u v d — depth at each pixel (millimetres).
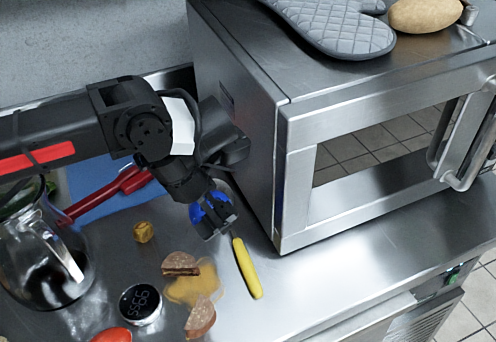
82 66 968
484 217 806
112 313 680
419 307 1047
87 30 920
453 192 854
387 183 779
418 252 752
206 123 471
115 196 862
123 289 710
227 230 541
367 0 691
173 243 776
